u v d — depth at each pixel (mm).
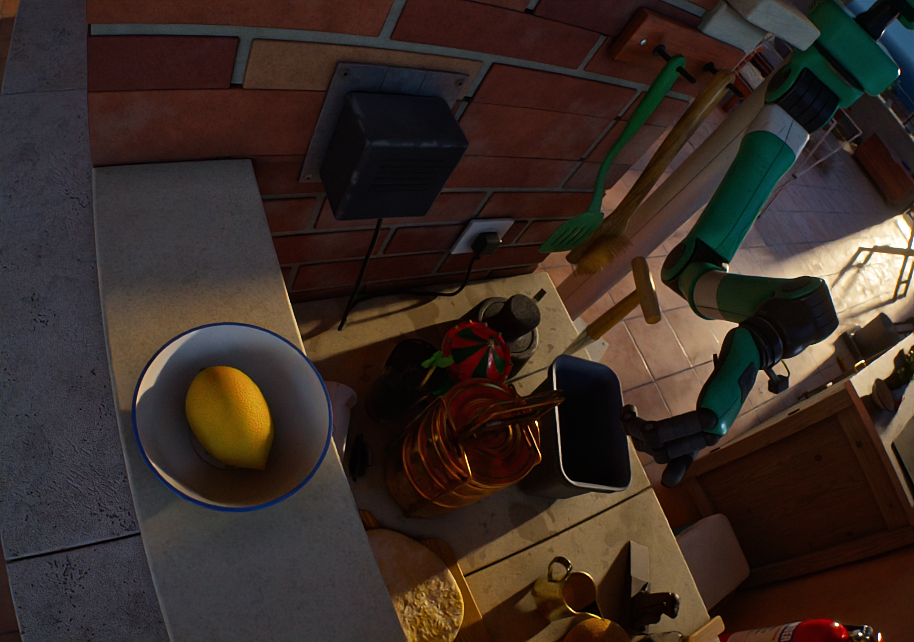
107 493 600
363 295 934
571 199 917
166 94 445
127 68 403
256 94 490
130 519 598
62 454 596
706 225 950
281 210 661
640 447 608
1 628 1213
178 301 449
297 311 866
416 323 950
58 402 623
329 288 887
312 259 786
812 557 1654
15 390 602
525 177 806
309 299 888
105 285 426
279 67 474
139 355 412
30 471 567
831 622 953
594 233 854
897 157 6188
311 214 699
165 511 364
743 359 583
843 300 3910
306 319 865
